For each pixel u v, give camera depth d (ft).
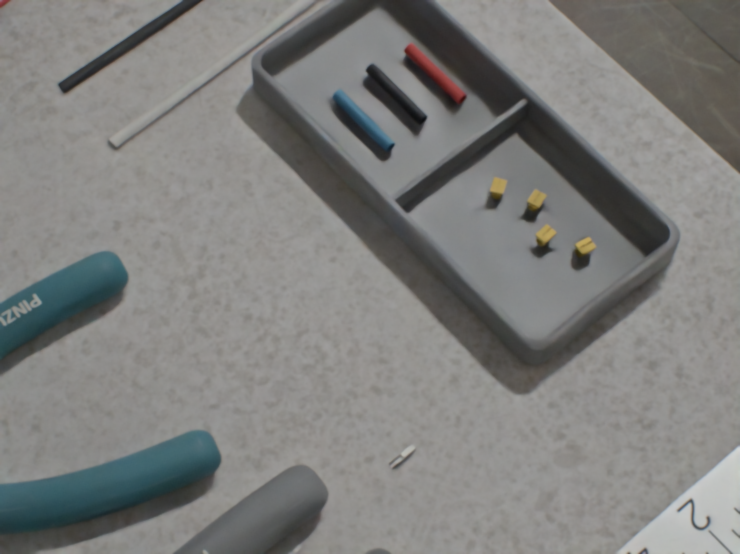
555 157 1.605
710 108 4.529
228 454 1.473
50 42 1.668
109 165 1.604
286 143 1.619
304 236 1.573
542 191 1.588
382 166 1.598
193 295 1.543
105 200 1.587
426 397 1.501
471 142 1.577
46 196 1.588
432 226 1.569
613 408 1.499
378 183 1.589
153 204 1.586
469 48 1.631
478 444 1.481
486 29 1.684
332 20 1.654
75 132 1.621
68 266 1.515
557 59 1.669
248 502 1.411
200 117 1.631
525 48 1.674
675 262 1.567
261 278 1.552
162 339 1.522
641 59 4.598
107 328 1.526
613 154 1.620
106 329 1.526
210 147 1.616
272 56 1.624
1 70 1.652
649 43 4.622
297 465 1.438
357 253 1.566
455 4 1.697
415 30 1.670
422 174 1.560
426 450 1.478
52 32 1.673
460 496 1.459
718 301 1.549
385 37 1.665
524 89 1.597
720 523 1.448
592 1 4.684
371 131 1.598
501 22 1.688
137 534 1.438
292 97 1.631
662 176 1.609
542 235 1.547
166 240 1.569
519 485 1.464
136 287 1.546
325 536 1.440
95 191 1.591
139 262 1.558
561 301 1.536
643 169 1.612
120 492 1.417
